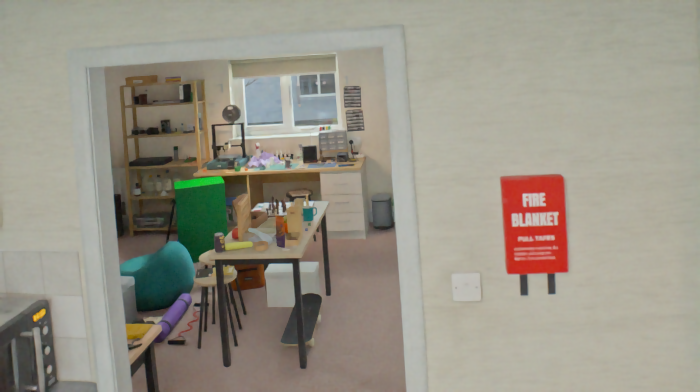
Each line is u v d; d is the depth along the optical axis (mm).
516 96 1761
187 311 4617
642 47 1709
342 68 6691
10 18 1993
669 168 1701
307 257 5665
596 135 1730
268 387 3462
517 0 1757
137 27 1928
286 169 6148
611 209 1726
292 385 3470
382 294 4701
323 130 6589
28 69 1985
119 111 7078
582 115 1735
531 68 1754
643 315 1714
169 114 6989
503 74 1766
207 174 6244
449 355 1797
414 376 1798
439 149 1795
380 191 6646
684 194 1695
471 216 1784
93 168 1951
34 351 1777
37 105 1982
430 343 1805
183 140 6969
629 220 1719
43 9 1975
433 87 1795
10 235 2004
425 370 1795
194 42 1886
